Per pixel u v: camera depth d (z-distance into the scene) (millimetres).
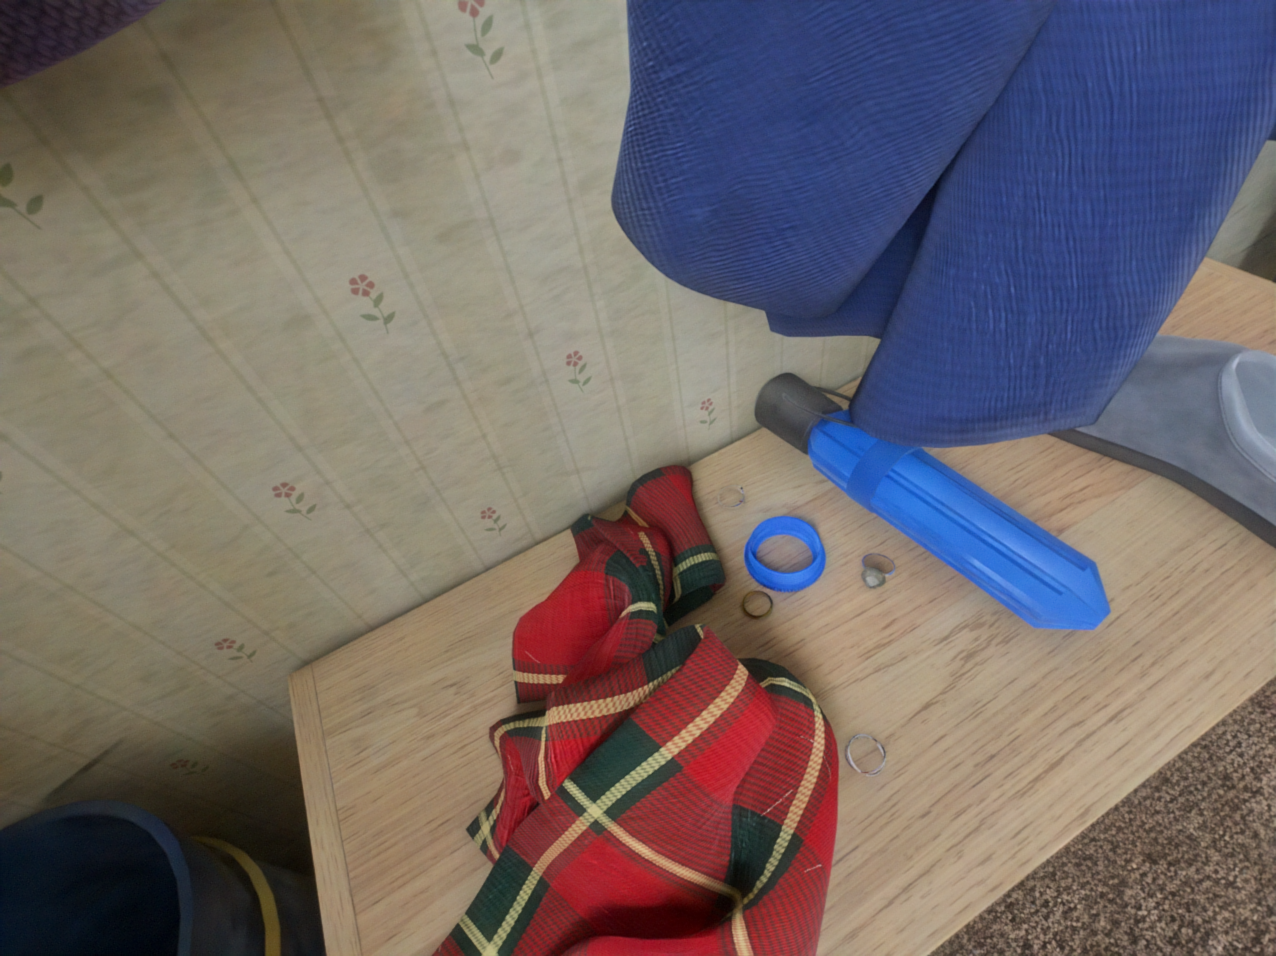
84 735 371
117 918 440
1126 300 234
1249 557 356
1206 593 347
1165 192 209
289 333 282
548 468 418
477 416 362
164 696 382
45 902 394
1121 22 182
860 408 288
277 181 244
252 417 299
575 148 292
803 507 424
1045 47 195
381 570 403
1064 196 212
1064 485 406
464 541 423
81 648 333
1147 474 402
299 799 524
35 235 220
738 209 228
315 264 270
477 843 312
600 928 276
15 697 332
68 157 211
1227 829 643
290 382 297
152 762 412
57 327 240
